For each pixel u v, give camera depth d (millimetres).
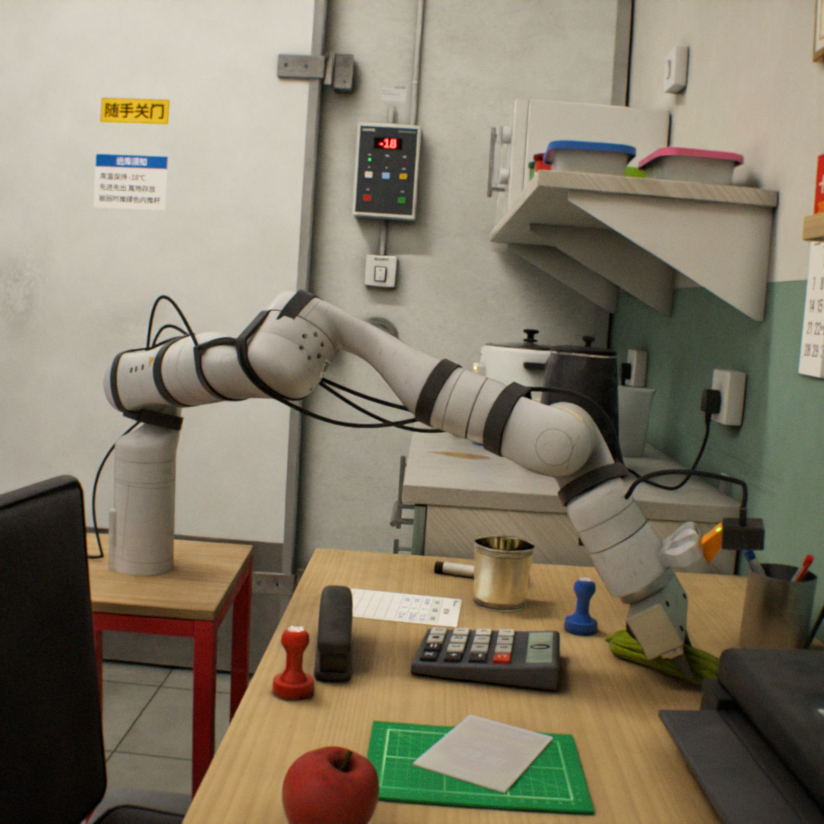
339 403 2663
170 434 1341
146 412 1324
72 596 1052
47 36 2480
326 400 2663
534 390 950
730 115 1602
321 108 2567
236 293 2550
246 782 693
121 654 2681
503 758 748
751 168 1478
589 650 1028
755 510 1368
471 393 947
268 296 2548
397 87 2554
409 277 2616
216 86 2485
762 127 1431
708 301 1687
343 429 2671
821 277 1163
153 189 2522
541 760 753
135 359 1263
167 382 1175
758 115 1451
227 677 2664
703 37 1795
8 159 2523
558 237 1941
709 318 1675
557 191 1398
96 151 2515
